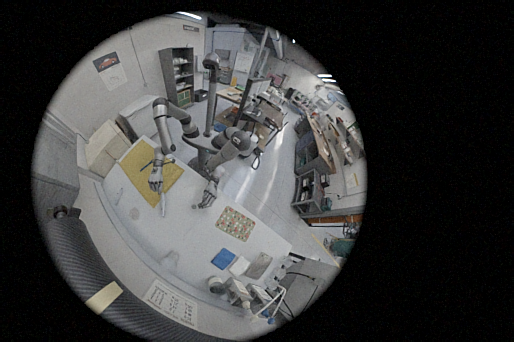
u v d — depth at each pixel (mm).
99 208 432
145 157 705
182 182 644
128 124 1292
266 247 483
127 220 540
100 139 566
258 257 447
